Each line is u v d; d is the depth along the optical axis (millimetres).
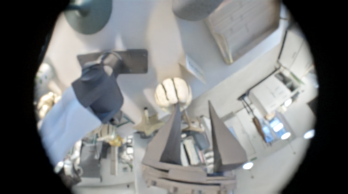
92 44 131
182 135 1804
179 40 186
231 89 1863
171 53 209
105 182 2774
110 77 99
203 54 229
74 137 66
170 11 130
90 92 75
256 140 2538
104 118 108
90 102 78
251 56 259
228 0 105
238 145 52
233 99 2356
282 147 1696
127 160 4783
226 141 59
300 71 754
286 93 1275
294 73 929
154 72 244
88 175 2239
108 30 125
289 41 723
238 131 3216
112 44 150
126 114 382
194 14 84
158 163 59
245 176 1651
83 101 69
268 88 1663
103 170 3152
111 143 482
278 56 1229
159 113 438
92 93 78
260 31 172
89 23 91
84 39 114
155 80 268
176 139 100
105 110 110
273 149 1920
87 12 72
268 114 1674
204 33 180
